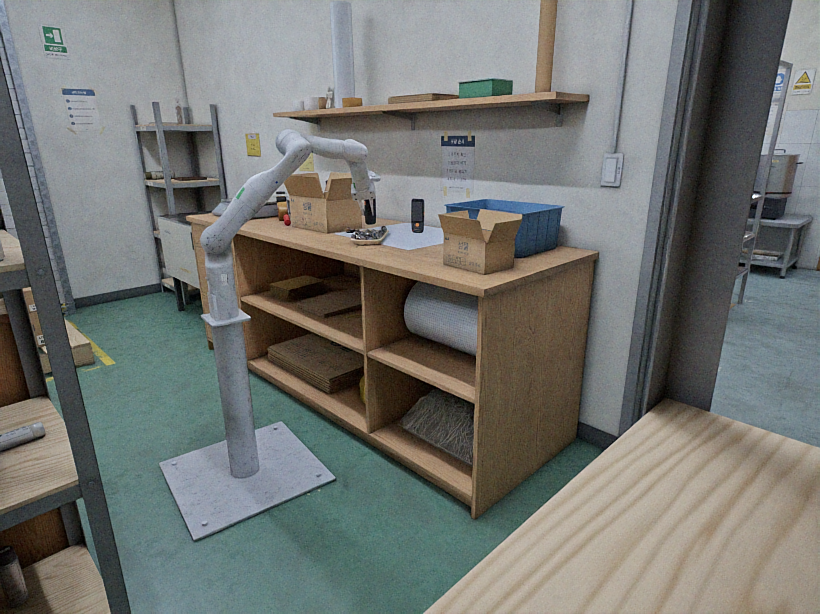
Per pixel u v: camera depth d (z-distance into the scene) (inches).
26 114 139.69
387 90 105.18
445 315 77.23
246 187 67.68
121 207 165.74
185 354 127.28
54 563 58.98
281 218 110.01
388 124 107.17
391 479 79.99
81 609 53.20
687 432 15.04
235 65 145.51
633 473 13.23
